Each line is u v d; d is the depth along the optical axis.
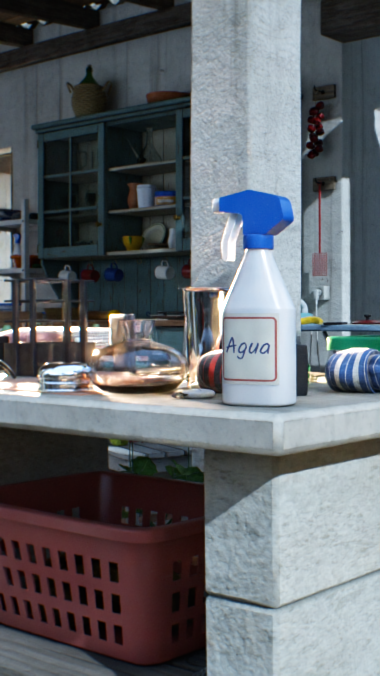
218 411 1.095
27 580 1.577
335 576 1.232
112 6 6.114
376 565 1.308
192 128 2.980
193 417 1.108
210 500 1.193
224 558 1.183
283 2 2.964
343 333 5.181
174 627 1.590
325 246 5.221
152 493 1.836
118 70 6.088
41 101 6.520
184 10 5.677
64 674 1.424
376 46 5.396
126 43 6.043
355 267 5.259
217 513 1.187
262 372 1.118
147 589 1.429
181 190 5.361
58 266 6.176
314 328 4.714
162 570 1.435
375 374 1.304
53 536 1.514
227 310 1.137
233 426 1.075
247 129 2.858
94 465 2.009
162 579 1.439
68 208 6.232
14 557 1.586
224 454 1.178
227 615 1.183
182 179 5.358
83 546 1.476
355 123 5.242
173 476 2.869
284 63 2.975
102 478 1.903
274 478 1.138
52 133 5.969
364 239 5.325
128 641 1.458
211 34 2.930
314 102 5.242
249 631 1.163
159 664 1.473
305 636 1.184
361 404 1.175
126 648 1.464
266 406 1.122
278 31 2.948
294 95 3.016
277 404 1.119
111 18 6.117
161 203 5.539
